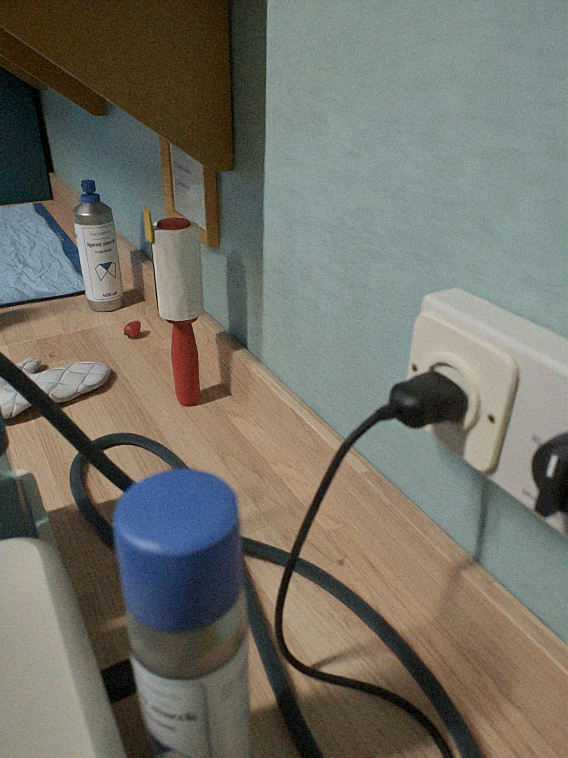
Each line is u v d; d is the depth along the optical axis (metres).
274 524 0.571
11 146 1.522
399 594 0.502
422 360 0.385
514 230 0.346
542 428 0.320
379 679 0.437
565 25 0.290
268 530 0.564
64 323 0.949
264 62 0.540
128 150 0.971
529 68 0.312
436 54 0.364
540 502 0.299
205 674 0.282
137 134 0.910
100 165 1.156
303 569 0.511
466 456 0.370
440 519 0.476
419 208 0.410
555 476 0.287
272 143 0.562
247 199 0.637
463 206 0.375
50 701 0.290
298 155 0.528
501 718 0.413
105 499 0.598
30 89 1.486
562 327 0.333
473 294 0.386
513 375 0.323
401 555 0.503
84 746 0.272
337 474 0.568
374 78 0.418
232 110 0.617
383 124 0.421
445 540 0.462
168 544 0.243
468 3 0.335
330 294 0.538
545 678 0.386
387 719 0.411
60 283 1.071
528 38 0.309
